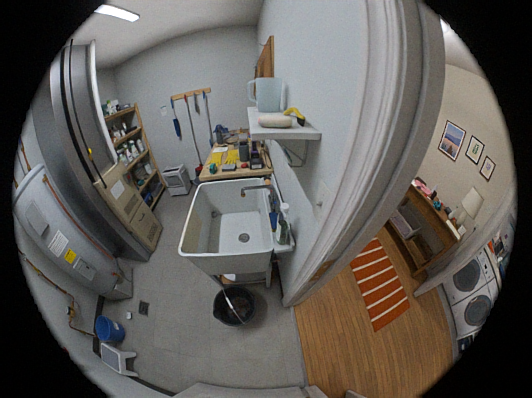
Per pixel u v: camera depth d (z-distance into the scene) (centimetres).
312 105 32.8
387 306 88.6
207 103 164.6
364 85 13.1
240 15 71.9
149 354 53.5
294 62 36.5
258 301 112.0
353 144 19.2
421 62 5.3
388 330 69.0
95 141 64.4
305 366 62.9
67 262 32.7
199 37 98.3
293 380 53.3
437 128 78.7
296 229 61.7
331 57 18.7
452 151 65.2
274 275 131.6
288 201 72.4
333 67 19.6
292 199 64.6
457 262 45.7
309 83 31.2
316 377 52.6
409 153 13.3
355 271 126.2
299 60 32.5
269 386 49.8
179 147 199.3
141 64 97.9
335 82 20.8
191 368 55.9
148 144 180.6
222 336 85.2
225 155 128.1
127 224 106.0
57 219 29.8
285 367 64.1
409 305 79.3
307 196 46.0
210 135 191.0
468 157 43.9
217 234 105.9
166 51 99.0
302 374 57.1
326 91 24.8
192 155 212.6
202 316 97.4
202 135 194.3
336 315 95.6
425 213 96.0
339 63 17.5
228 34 103.3
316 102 30.4
